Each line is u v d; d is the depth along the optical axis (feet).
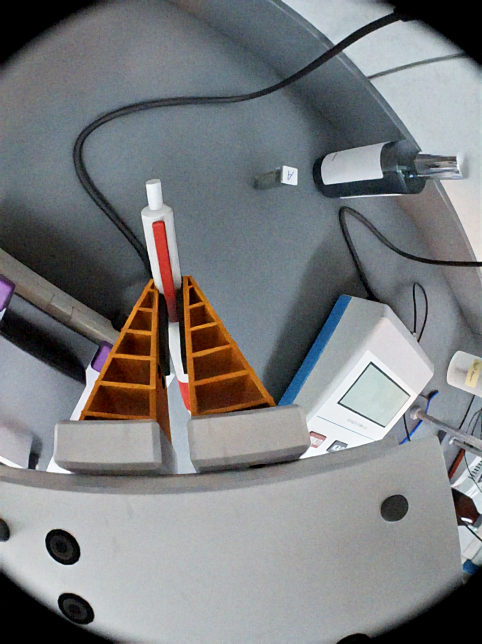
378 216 1.115
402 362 0.990
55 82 0.524
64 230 0.656
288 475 0.181
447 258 1.284
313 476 0.177
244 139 0.809
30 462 0.397
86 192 0.659
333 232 1.023
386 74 0.619
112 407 0.282
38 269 0.645
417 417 1.408
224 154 0.795
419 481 0.172
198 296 0.338
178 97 0.693
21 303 0.432
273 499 0.168
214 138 0.771
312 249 0.997
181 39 0.633
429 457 0.182
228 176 0.816
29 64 0.460
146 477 0.218
